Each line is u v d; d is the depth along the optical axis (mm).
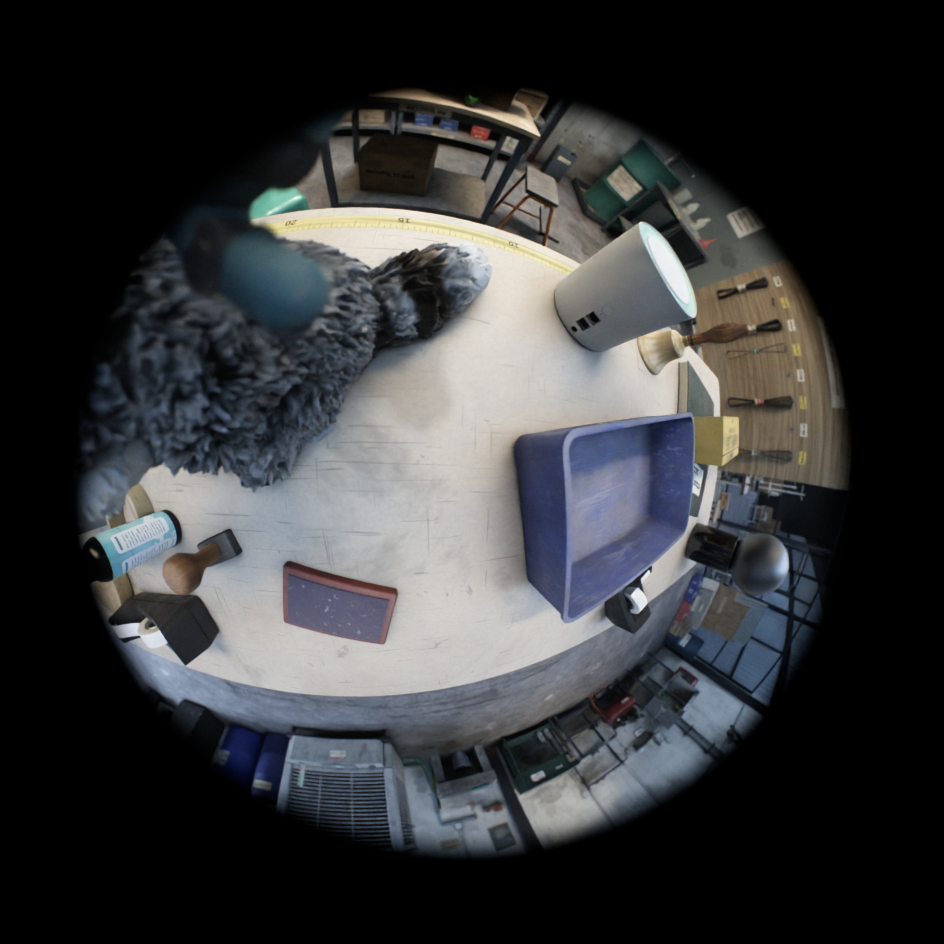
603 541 257
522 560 224
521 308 187
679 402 290
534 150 743
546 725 1931
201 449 58
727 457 232
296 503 154
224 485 131
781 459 565
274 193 149
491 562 213
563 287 177
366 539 176
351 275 84
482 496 200
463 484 194
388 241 140
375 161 381
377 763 853
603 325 167
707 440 242
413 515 185
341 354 97
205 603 125
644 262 91
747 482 1333
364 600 168
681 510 226
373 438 167
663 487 253
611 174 680
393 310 122
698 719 1175
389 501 177
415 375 170
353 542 172
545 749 1737
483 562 211
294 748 731
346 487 166
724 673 1681
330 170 329
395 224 137
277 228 99
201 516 123
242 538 140
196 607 111
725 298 707
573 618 161
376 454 170
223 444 74
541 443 158
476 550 206
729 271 578
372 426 166
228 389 55
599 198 966
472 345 179
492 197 589
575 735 1694
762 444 708
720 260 597
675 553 369
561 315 195
